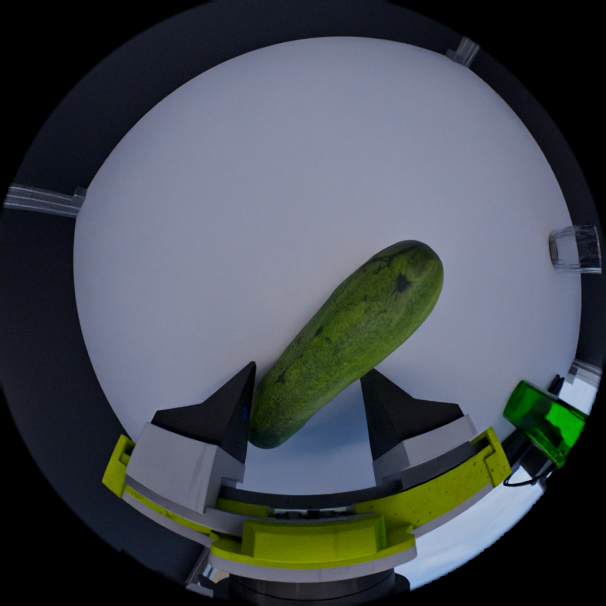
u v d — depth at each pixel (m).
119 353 0.151
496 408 0.096
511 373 0.091
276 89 0.099
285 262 0.114
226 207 0.116
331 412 0.119
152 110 0.120
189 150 0.116
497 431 0.094
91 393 0.151
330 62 0.084
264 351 0.121
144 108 0.108
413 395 0.109
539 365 0.078
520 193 0.070
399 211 0.101
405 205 0.100
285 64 0.091
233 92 0.104
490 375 0.097
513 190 0.073
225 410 0.063
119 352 0.151
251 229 0.115
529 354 0.084
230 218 0.116
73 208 0.143
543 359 0.076
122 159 0.133
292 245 0.112
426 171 0.094
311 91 0.096
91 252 0.152
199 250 0.121
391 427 0.053
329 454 0.123
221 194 0.116
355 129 0.097
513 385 0.090
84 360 0.165
